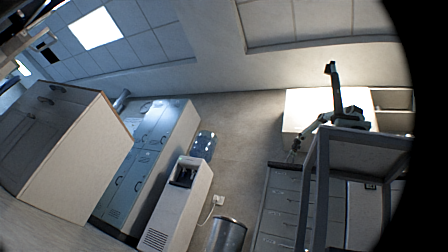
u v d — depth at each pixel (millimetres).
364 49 1838
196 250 1749
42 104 1314
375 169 893
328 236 982
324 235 579
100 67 4143
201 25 2406
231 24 2253
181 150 2501
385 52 1741
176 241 1588
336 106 1034
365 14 1696
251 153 2207
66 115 1192
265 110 2540
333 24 1927
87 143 1262
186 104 2586
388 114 1548
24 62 5029
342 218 1007
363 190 1021
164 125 2444
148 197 2012
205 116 2927
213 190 2094
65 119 1167
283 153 2048
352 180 978
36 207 985
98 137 1344
